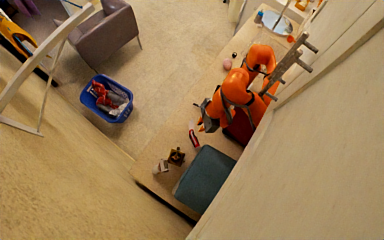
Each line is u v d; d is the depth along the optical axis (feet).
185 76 6.704
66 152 1.703
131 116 6.101
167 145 2.894
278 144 0.787
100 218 1.068
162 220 1.951
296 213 0.375
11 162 0.745
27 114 1.585
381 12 0.326
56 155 1.419
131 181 2.773
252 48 2.310
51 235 0.575
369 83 0.343
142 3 7.971
